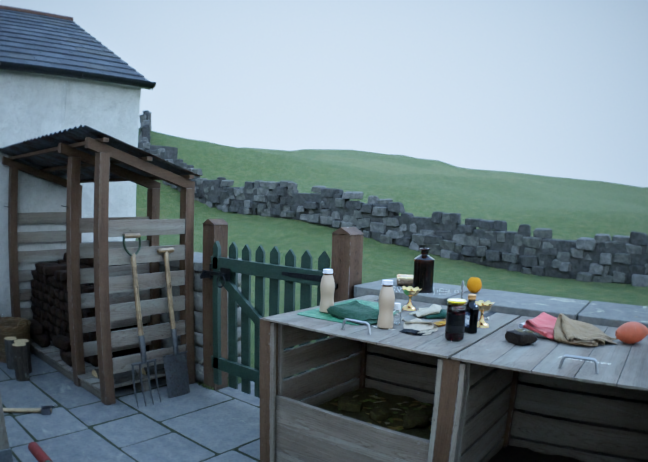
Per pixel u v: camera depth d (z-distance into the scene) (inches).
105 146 115.71
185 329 137.97
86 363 139.27
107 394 118.97
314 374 92.01
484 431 74.99
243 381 128.85
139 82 192.75
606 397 74.17
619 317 76.15
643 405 69.51
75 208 126.52
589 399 75.55
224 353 138.55
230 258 128.84
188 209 136.09
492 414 77.05
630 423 70.76
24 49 173.70
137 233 123.43
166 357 128.31
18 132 161.17
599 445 74.01
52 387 126.02
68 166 125.79
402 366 98.29
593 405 75.06
